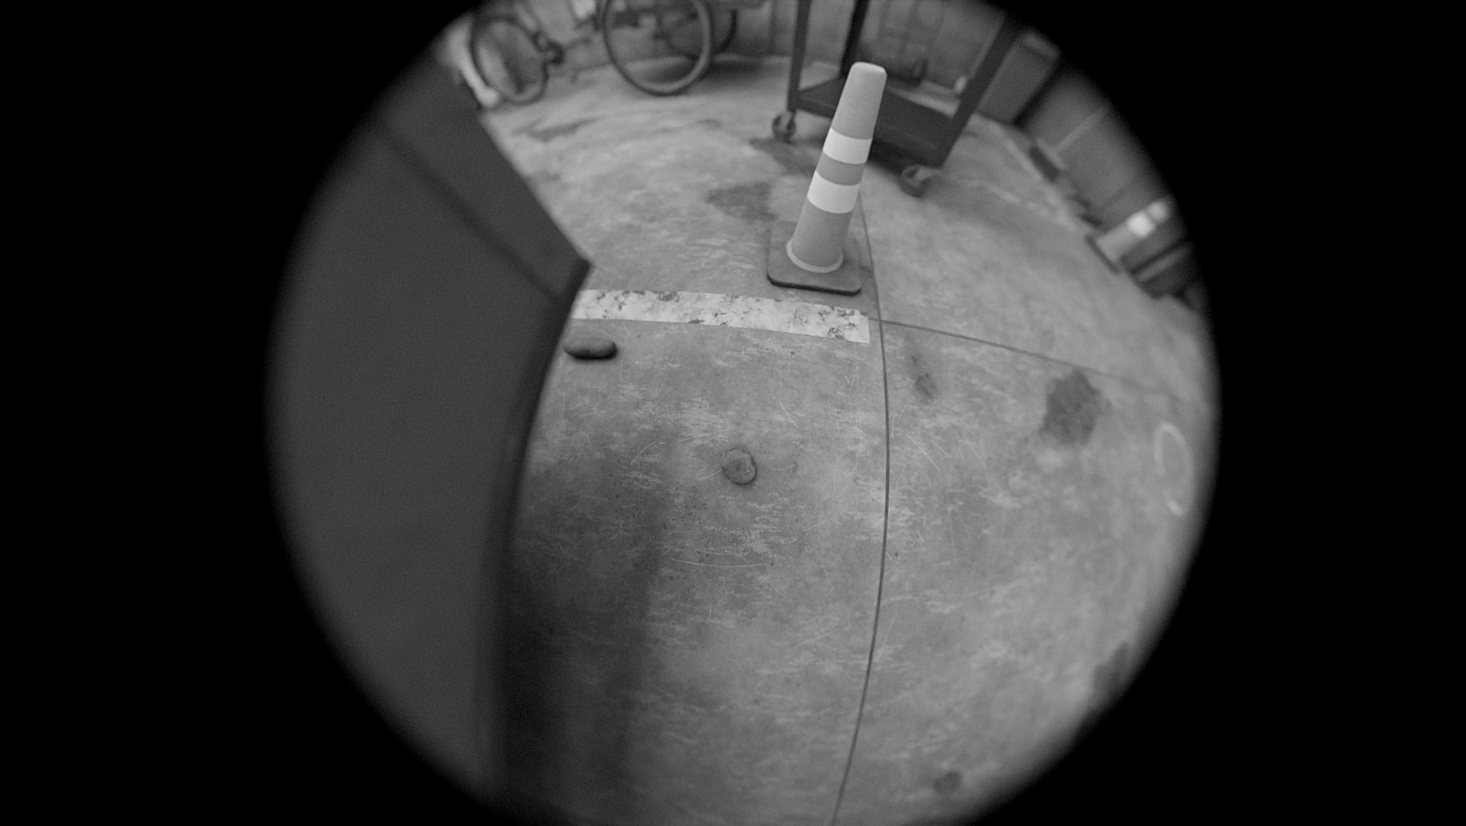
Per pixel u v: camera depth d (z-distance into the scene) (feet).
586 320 2.141
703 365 2.000
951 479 1.731
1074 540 1.520
